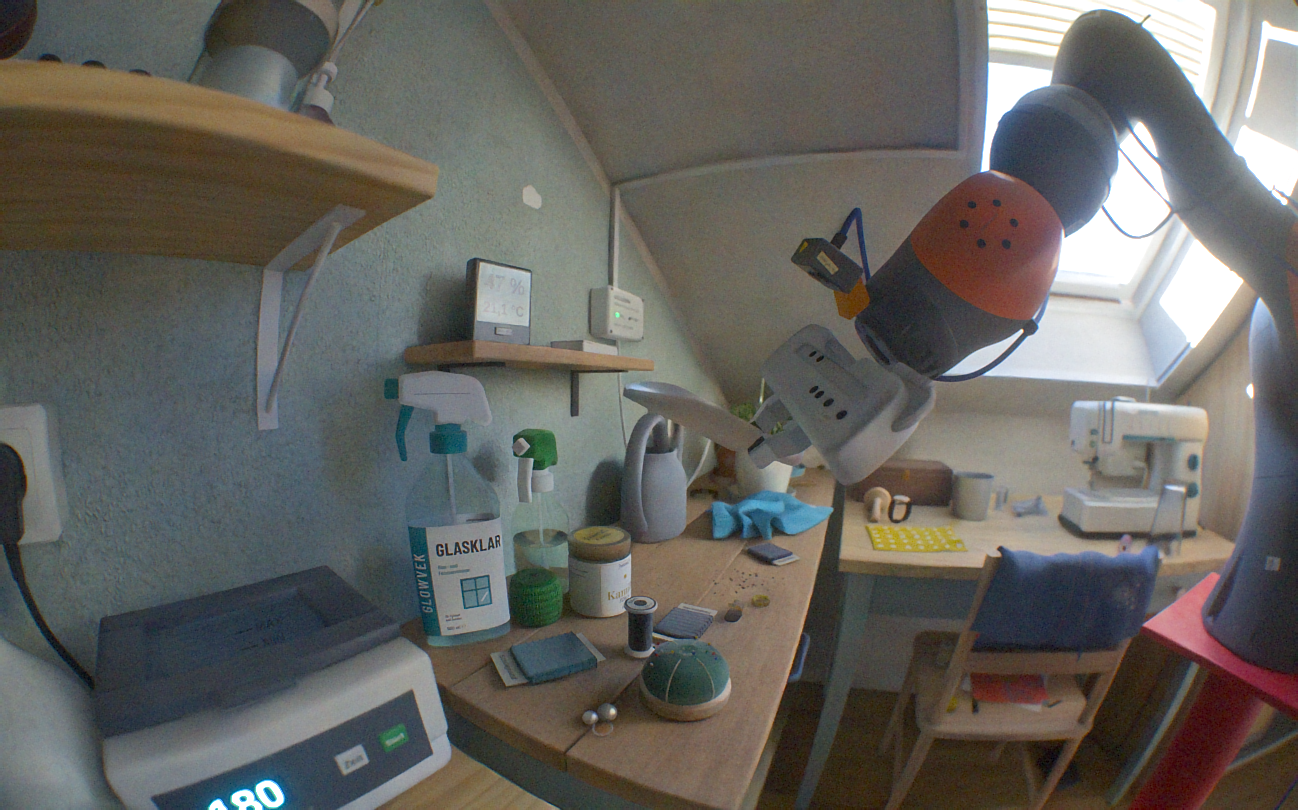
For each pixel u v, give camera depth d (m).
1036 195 0.221
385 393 0.315
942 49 0.327
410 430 0.392
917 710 0.588
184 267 0.181
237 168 0.110
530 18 0.424
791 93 0.470
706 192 0.677
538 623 0.388
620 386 0.720
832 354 0.334
